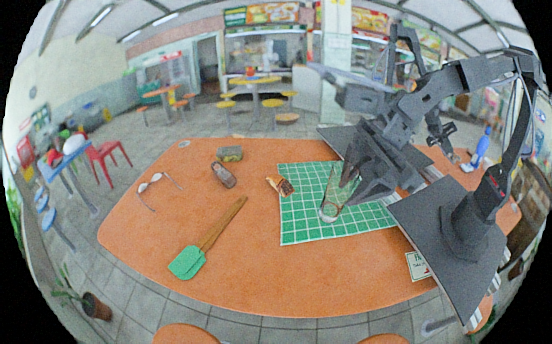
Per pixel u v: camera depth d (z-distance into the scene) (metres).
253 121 2.997
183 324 0.299
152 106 4.996
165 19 3.769
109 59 3.868
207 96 5.217
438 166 0.523
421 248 0.228
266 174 0.540
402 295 0.187
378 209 0.390
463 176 0.442
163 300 0.606
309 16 4.082
